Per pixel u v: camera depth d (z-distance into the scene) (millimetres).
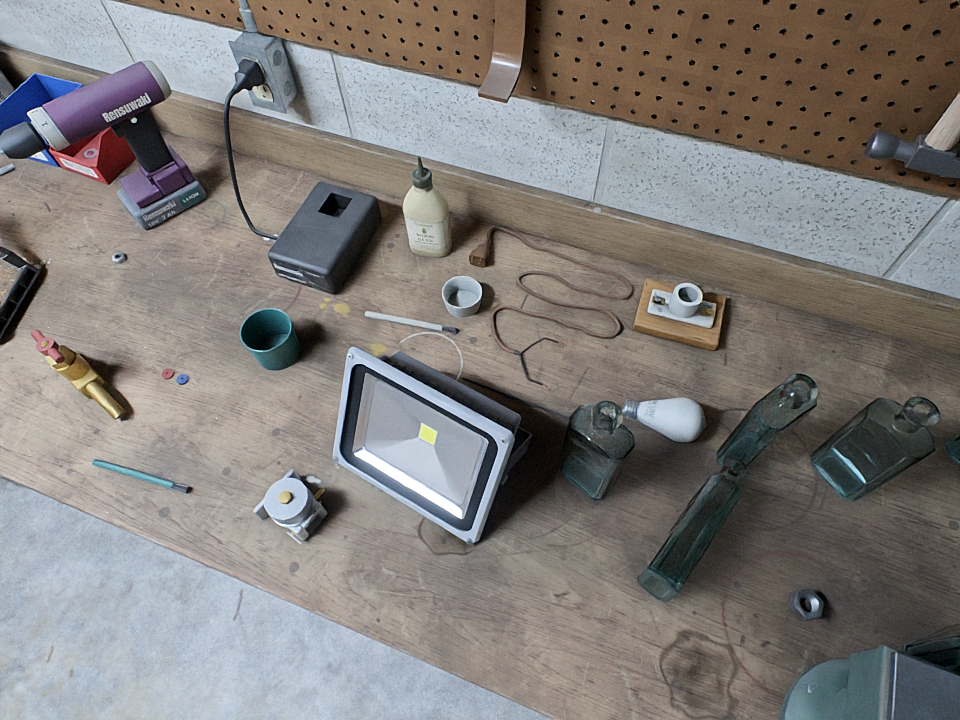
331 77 932
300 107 1010
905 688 582
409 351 918
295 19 837
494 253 1007
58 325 954
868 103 653
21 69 1174
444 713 1474
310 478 824
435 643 721
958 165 624
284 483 757
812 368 890
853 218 800
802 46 631
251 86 897
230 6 861
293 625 1577
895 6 574
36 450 852
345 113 984
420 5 751
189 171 1024
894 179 710
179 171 1012
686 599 740
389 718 1471
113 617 1596
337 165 1060
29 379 908
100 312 965
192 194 1052
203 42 972
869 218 792
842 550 764
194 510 806
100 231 1048
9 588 1638
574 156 886
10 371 915
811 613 714
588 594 745
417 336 931
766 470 816
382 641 725
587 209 930
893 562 756
